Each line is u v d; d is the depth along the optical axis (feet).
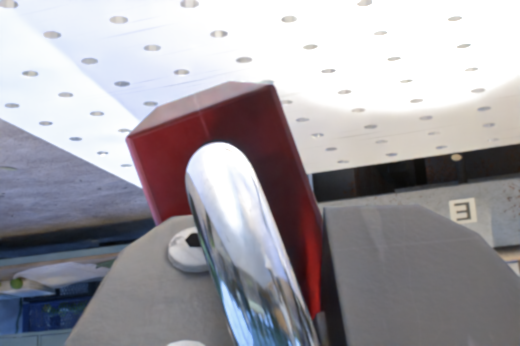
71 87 2.233
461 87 2.350
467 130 2.716
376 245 0.281
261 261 0.194
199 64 2.123
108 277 0.276
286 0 1.816
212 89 0.340
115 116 2.457
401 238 0.283
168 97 2.331
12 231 15.946
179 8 1.831
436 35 2.017
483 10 1.901
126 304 0.267
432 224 0.288
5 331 18.196
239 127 0.334
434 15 1.914
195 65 2.128
